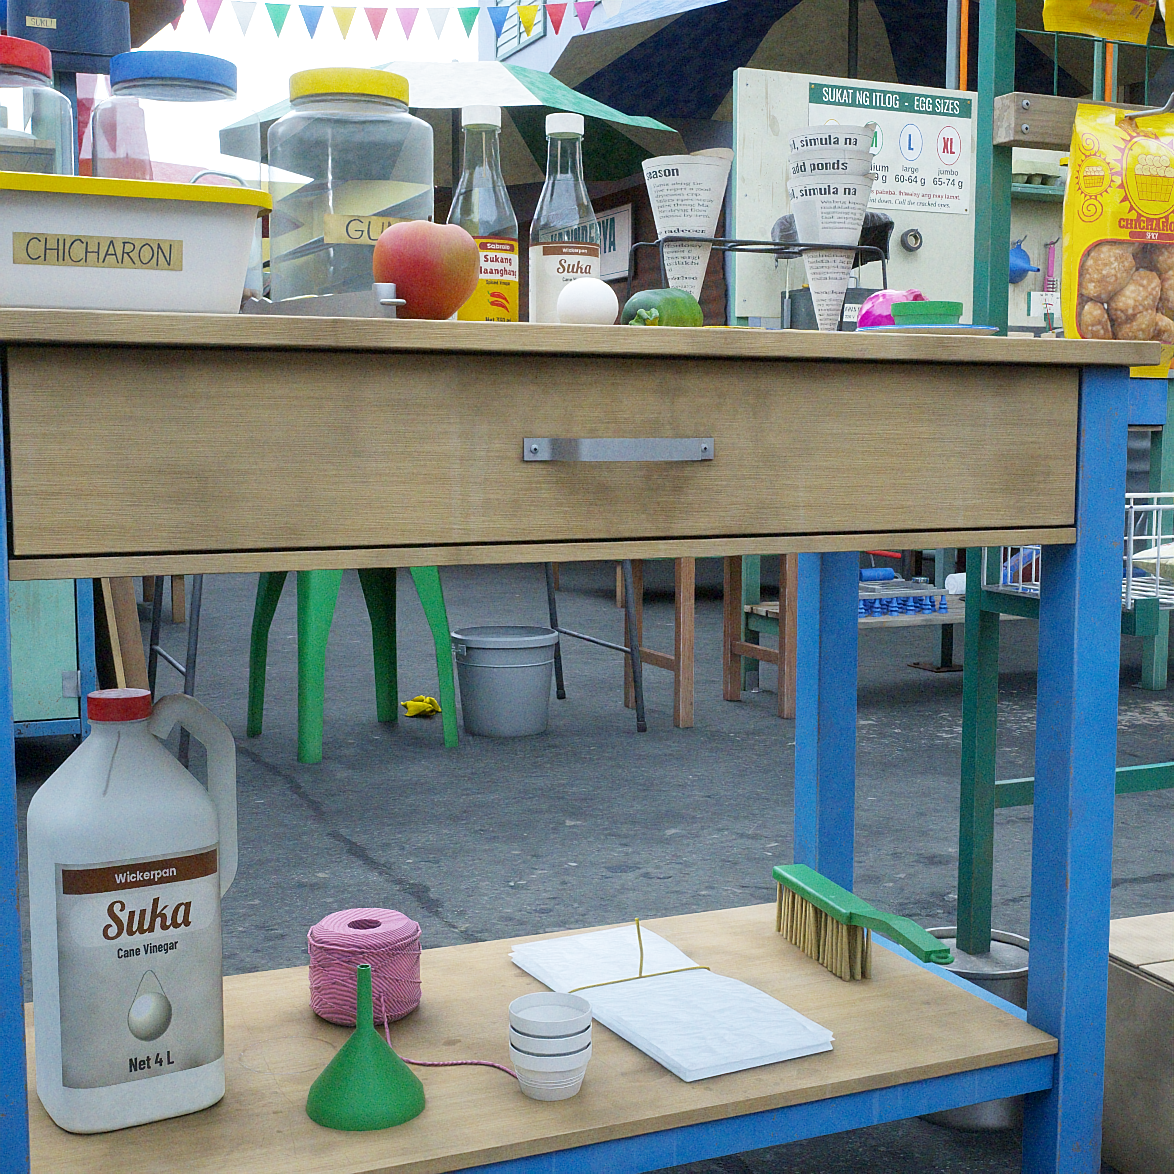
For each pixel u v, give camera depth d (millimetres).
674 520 1065
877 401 1120
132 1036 1075
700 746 3381
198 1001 1098
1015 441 1171
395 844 2586
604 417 1038
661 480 1059
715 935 1497
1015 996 1527
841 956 1379
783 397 1090
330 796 2920
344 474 972
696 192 1398
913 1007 1312
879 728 3585
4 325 871
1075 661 1211
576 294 1154
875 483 1126
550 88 7097
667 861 2488
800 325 3830
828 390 1103
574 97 7108
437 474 996
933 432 1141
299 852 2536
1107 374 1197
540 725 3521
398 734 3507
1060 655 1225
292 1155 1043
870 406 1118
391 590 3584
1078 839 1228
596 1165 1095
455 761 3226
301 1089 1147
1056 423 1185
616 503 1047
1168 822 2735
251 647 3457
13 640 2927
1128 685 4185
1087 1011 1248
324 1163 1032
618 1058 1205
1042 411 1178
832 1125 1171
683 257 1417
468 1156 1051
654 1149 1112
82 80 3067
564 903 2268
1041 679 1247
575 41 5681
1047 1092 1259
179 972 1088
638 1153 1107
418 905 2257
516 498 1019
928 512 1146
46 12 2789
